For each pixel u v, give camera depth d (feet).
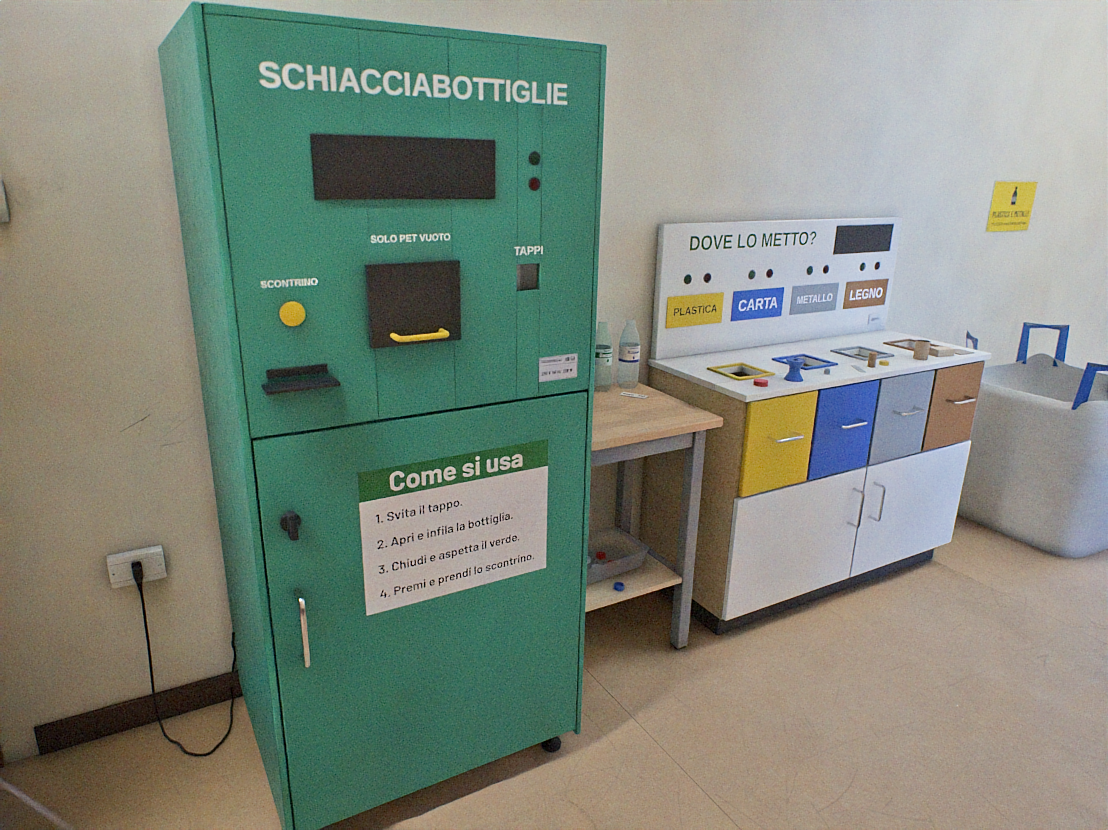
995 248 10.622
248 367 4.139
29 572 5.775
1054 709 6.932
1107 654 7.734
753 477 7.266
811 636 7.930
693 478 7.073
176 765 6.096
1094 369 8.966
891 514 8.577
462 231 4.522
